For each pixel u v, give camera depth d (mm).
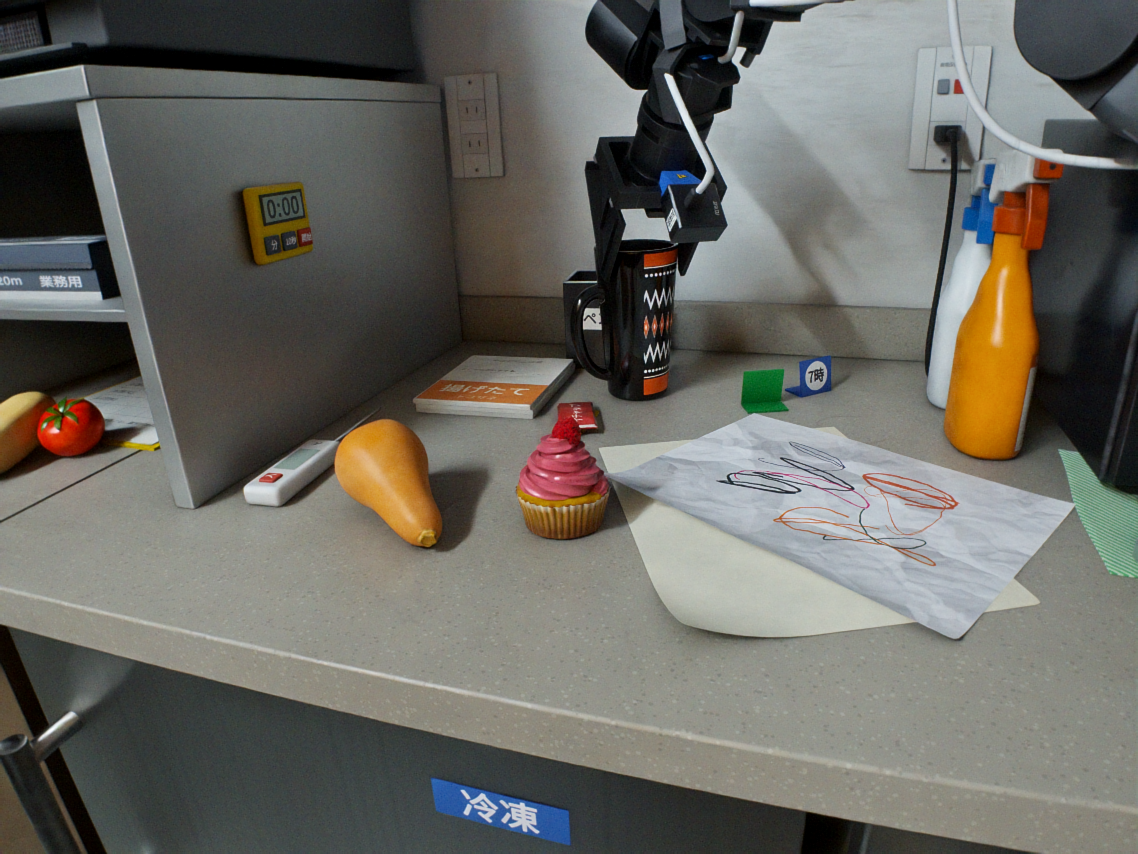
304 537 527
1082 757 312
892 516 515
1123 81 346
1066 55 352
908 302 831
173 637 434
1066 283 610
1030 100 721
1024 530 489
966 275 659
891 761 319
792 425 677
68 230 898
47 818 538
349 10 735
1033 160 501
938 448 619
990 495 537
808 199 823
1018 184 521
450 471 621
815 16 753
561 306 948
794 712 350
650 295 706
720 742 336
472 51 874
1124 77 345
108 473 647
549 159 896
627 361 737
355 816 497
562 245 932
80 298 591
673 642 403
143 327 519
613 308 719
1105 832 292
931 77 736
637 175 631
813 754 325
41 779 533
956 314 661
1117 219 507
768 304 869
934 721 339
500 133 896
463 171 928
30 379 868
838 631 403
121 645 456
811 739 333
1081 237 579
